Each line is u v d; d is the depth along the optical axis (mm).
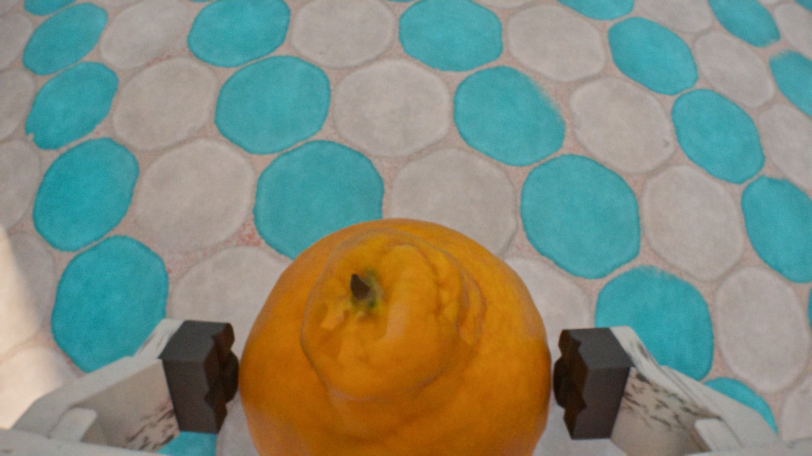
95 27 198
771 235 167
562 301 154
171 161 170
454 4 206
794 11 225
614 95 189
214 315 148
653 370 85
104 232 158
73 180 166
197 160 170
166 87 183
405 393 72
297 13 201
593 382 88
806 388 143
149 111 179
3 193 162
